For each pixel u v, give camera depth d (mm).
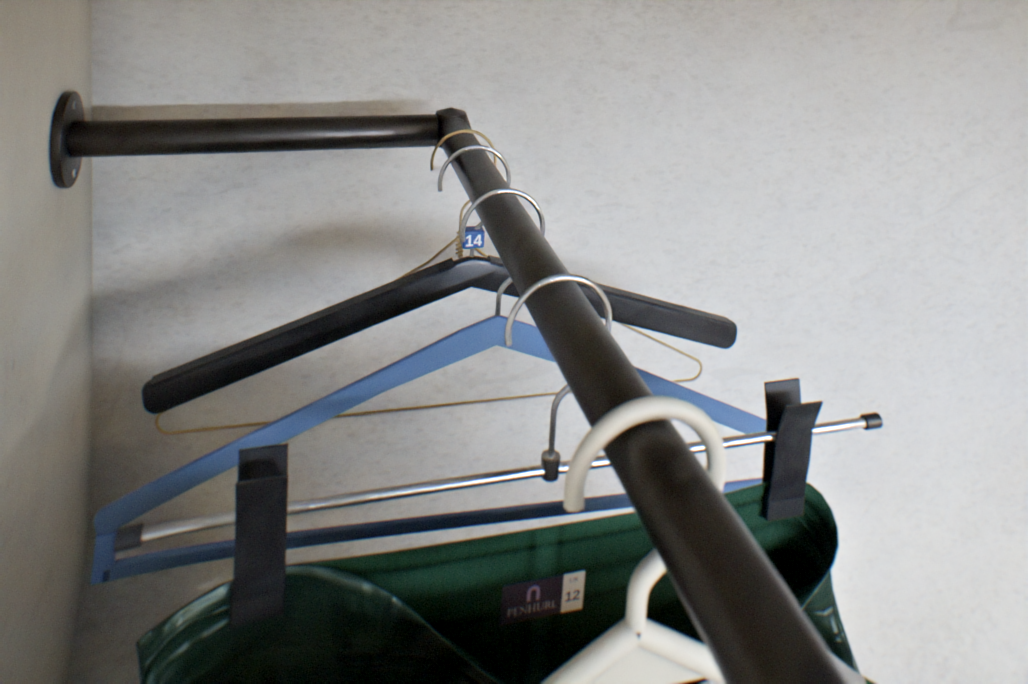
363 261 732
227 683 355
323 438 742
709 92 802
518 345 488
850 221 862
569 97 765
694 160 807
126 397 694
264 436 459
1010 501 964
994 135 898
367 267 734
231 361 527
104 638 714
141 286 686
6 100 467
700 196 813
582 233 785
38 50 522
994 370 938
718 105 806
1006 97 896
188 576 726
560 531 389
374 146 628
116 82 662
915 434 919
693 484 245
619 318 598
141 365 694
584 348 321
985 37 879
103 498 699
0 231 463
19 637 574
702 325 617
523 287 387
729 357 844
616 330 806
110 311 682
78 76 619
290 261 716
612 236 793
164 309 693
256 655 358
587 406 299
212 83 681
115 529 447
